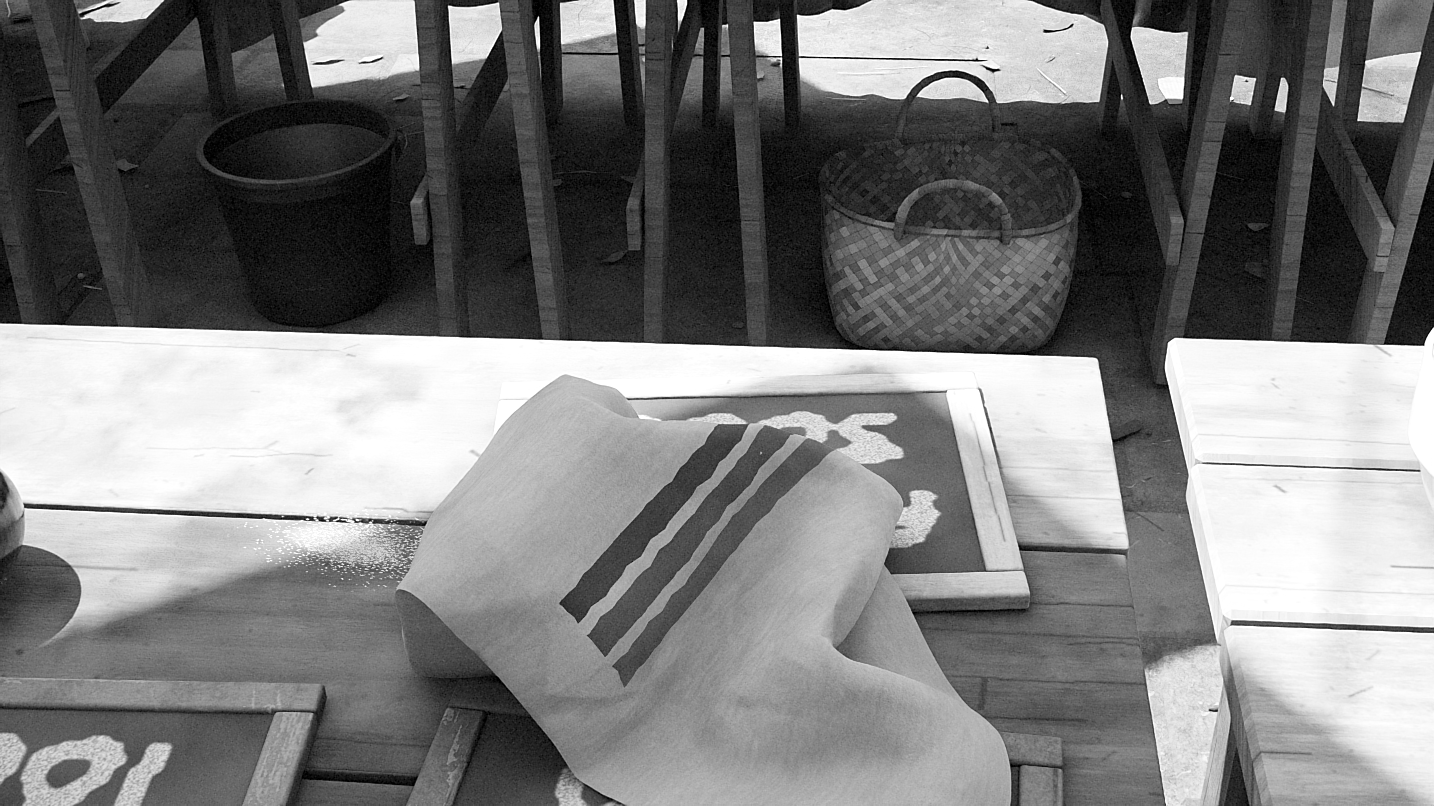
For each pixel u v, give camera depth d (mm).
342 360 881
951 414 816
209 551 752
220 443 821
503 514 616
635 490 633
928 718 605
